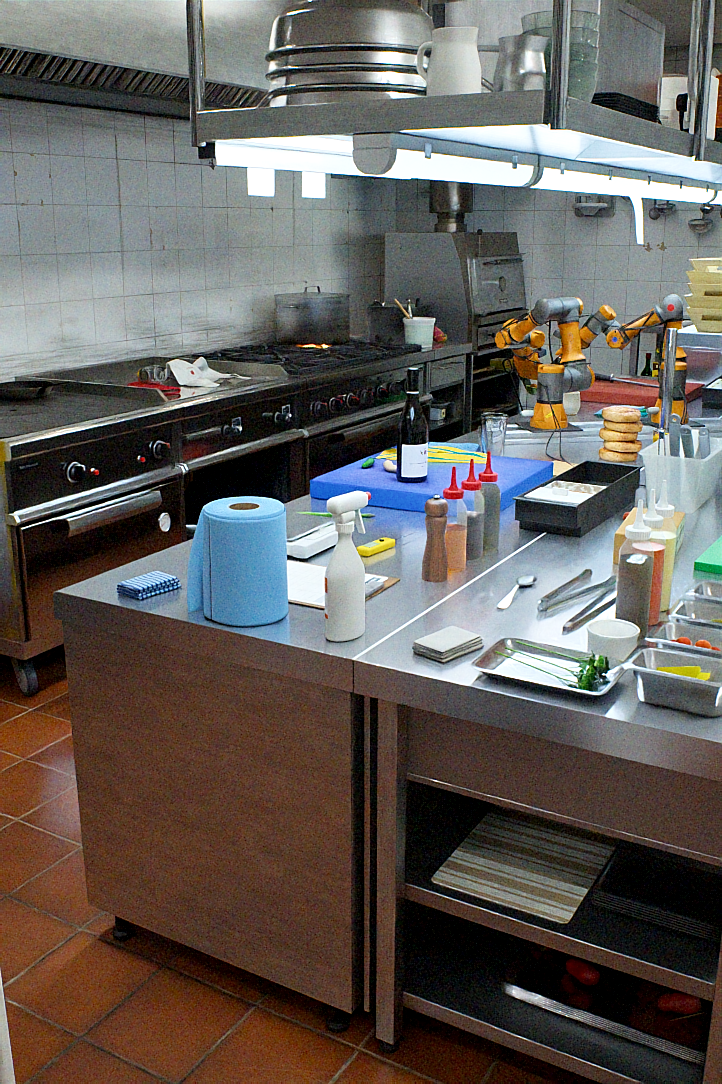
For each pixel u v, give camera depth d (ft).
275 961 6.915
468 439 12.069
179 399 13.719
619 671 5.706
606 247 21.039
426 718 6.098
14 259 14.414
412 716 6.144
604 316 12.531
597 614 6.644
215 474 16.540
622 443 10.853
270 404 14.932
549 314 11.771
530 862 6.675
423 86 5.505
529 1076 6.560
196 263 17.693
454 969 6.920
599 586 7.076
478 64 5.018
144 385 14.289
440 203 20.561
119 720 7.095
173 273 17.239
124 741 7.122
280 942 6.846
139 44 11.202
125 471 12.559
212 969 7.533
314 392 15.848
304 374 15.625
